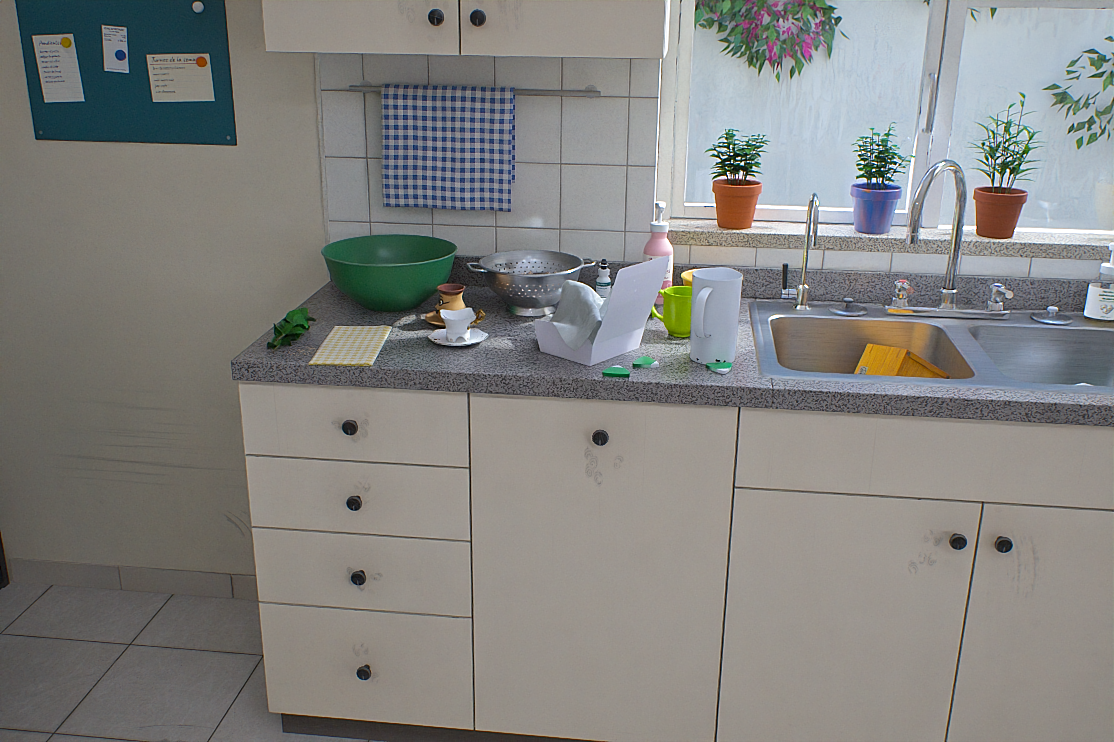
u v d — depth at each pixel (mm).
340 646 2258
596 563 2121
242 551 2916
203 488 2865
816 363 2386
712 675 2174
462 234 2548
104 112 2551
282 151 2537
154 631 2809
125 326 2736
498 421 2046
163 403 2795
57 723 2458
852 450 1981
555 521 2101
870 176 2435
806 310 2391
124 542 2951
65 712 2495
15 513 2963
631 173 2453
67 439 2865
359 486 2127
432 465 2100
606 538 2100
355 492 2133
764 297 2494
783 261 2478
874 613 2085
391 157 2448
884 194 2403
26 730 2433
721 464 2020
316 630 2252
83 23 2488
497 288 2304
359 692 2291
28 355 2796
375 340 2158
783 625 2117
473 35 2078
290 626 2256
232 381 2751
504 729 2278
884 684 2134
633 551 2103
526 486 2084
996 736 2142
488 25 2068
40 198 2649
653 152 2432
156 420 2814
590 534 2102
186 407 2791
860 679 2136
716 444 2008
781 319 2363
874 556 2045
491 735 2370
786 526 2046
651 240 2404
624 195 2472
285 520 2173
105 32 2488
